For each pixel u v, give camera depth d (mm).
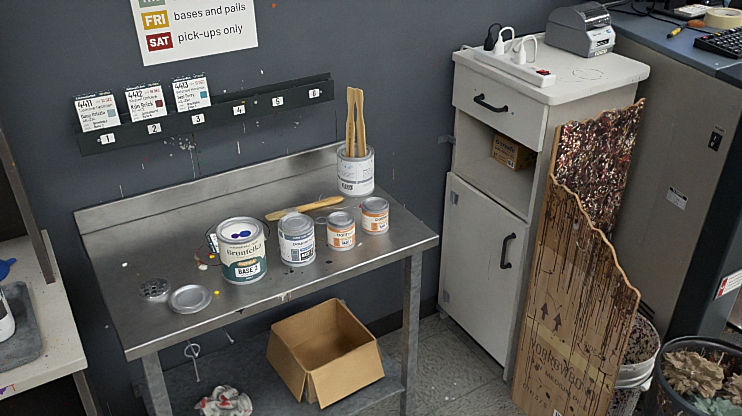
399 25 1903
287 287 1471
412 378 1937
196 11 1573
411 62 1990
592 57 1965
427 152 2208
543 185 1910
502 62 1858
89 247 1608
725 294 1920
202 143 1747
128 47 1531
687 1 2209
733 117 1674
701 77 1752
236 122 1771
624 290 1657
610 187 1947
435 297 2611
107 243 1623
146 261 1558
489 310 2273
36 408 1672
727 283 1885
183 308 1405
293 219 1531
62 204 1626
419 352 2473
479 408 2245
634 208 2103
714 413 1621
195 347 2073
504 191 2108
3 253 1522
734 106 1666
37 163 1548
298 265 1534
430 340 2528
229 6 1609
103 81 1537
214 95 1700
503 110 1877
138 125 1569
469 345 2504
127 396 2022
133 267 1538
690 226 1882
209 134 1745
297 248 1508
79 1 1433
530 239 2007
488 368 2403
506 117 1898
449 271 2437
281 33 1717
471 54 1998
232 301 1430
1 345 1259
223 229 1482
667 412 1653
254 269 1471
